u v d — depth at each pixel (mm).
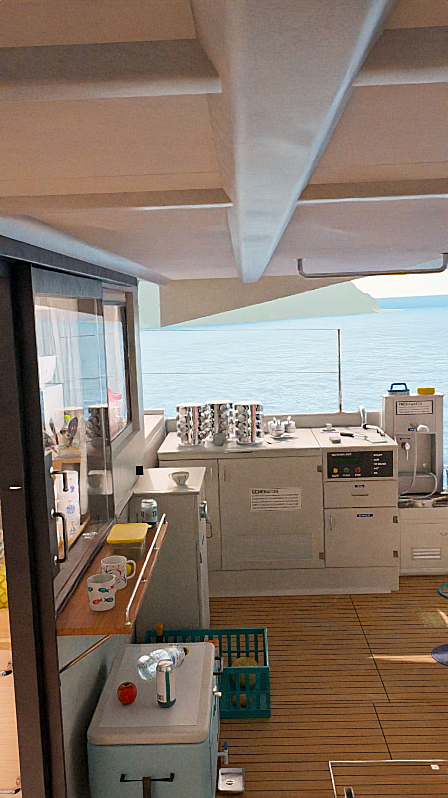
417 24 629
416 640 3898
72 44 645
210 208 1687
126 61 655
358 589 4583
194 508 3573
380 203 1711
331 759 2903
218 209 1708
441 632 3982
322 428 5151
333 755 2928
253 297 5159
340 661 3696
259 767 2868
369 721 3157
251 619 4234
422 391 5058
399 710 3234
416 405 5036
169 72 663
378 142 1074
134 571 2356
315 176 1329
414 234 2498
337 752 2946
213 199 1433
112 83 675
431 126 990
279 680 3529
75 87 683
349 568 4571
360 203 1698
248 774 2828
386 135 1032
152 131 959
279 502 4530
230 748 2998
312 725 3141
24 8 568
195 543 3596
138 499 3574
